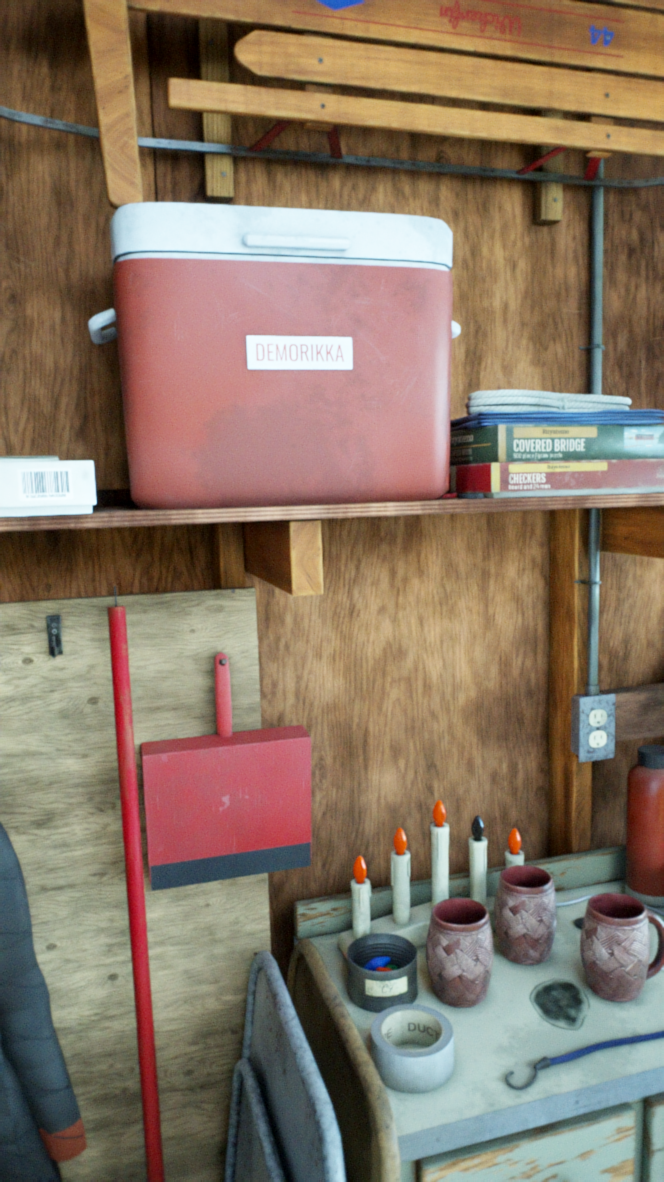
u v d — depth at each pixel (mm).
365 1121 938
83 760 1191
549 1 1085
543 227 1305
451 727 1474
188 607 1208
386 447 965
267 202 1181
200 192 1153
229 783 1197
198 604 1211
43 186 1096
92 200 1115
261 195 1177
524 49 1083
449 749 1479
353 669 1408
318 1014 1136
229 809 1208
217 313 896
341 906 1335
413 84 1048
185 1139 1307
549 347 1333
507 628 1482
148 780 1161
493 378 1312
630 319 1368
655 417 1097
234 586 1245
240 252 894
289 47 999
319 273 917
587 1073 1004
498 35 1071
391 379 955
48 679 1164
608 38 1113
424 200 1245
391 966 1202
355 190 1214
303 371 928
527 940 1215
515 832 1347
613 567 1530
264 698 1370
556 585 1472
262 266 901
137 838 1088
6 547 1229
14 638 1144
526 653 1500
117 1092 1266
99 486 1163
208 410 909
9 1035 1094
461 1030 1092
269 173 1177
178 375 896
